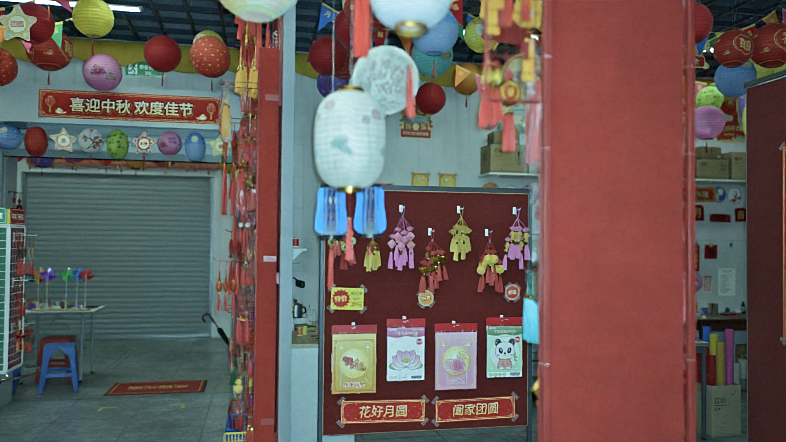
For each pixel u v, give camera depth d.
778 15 5.276
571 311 2.189
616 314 2.221
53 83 5.941
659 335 2.251
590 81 2.221
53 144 5.912
